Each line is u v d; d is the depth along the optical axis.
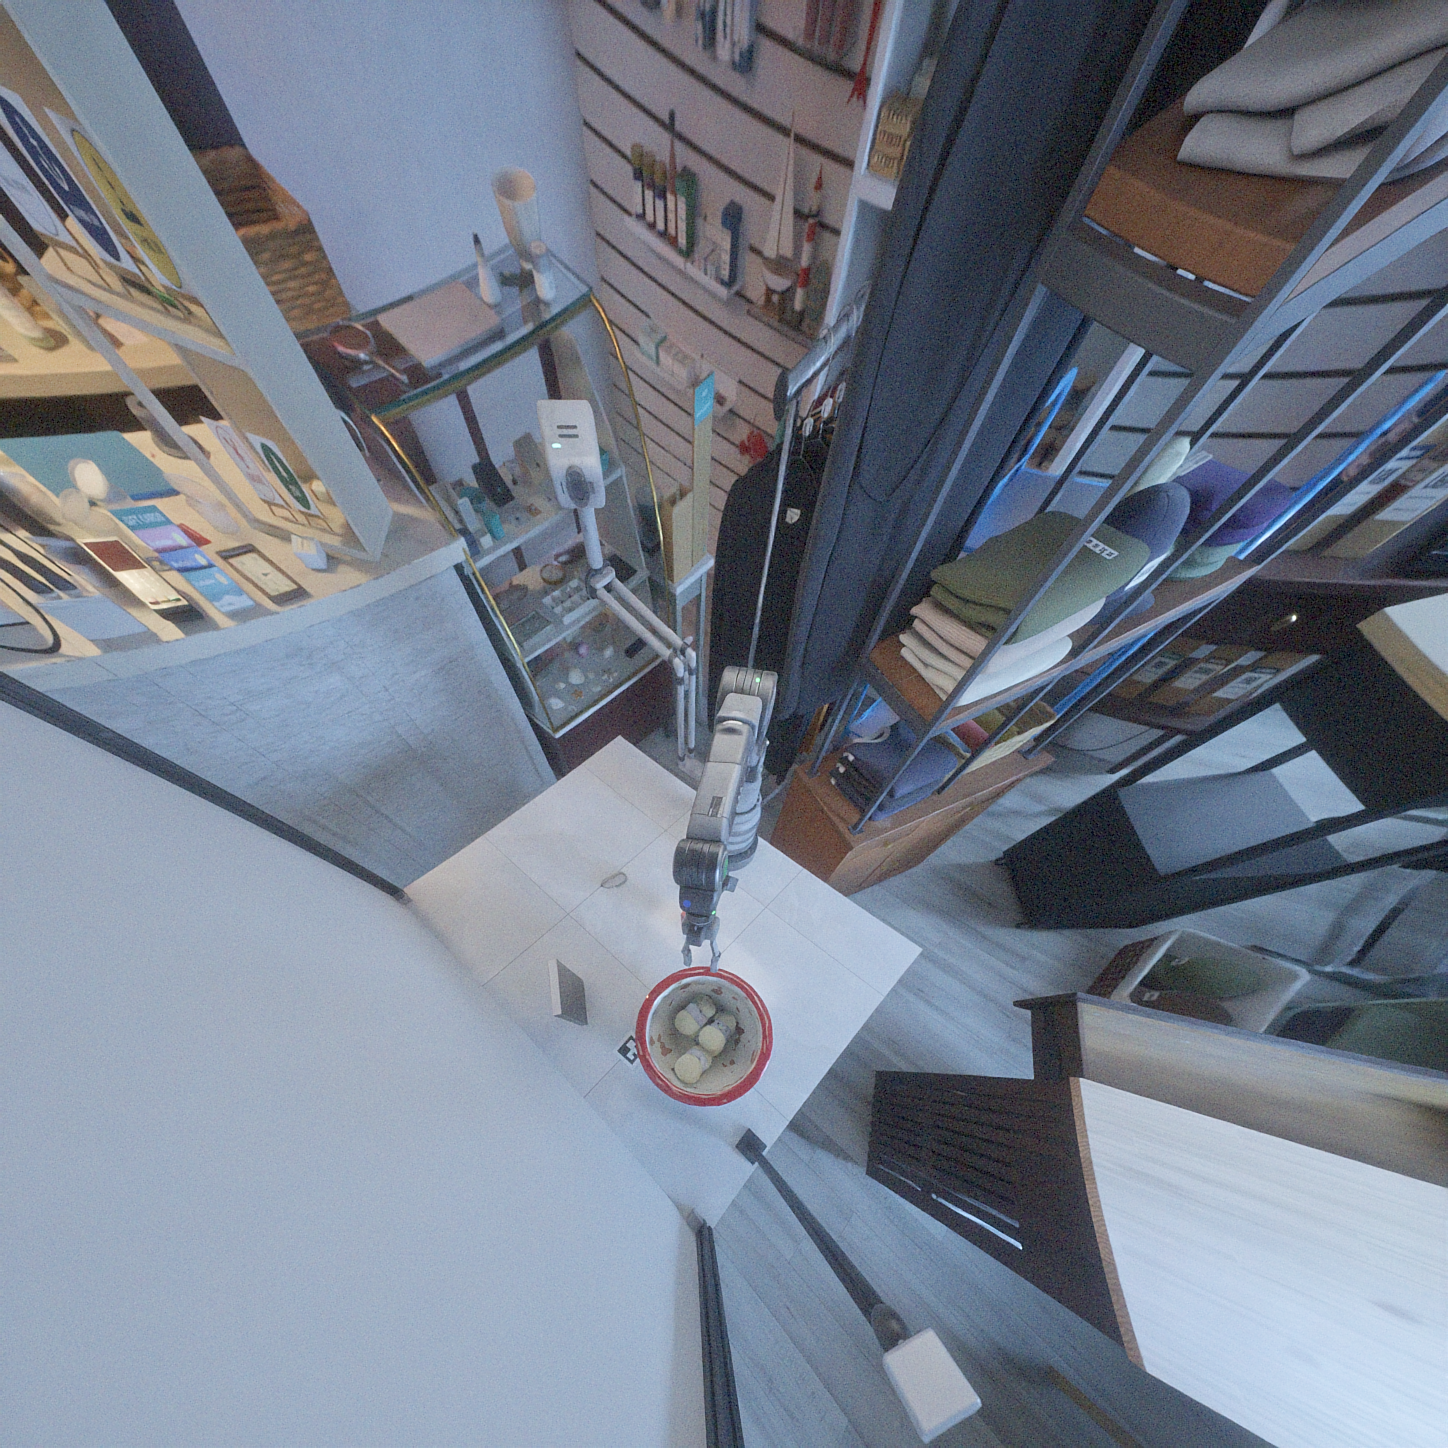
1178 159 0.638
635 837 1.156
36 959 0.302
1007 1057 1.750
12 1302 0.190
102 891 0.388
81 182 1.114
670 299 2.525
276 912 0.541
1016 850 2.001
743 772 0.418
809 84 1.988
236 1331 0.211
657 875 1.104
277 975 0.427
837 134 1.977
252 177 2.003
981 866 2.120
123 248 1.038
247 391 1.245
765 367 2.356
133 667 1.120
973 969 1.903
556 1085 0.798
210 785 0.722
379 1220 0.286
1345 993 1.854
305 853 0.841
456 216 2.328
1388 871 2.041
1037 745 1.382
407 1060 0.458
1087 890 1.694
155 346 1.848
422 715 1.554
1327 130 0.581
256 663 1.245
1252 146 0.611
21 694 0.602
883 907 2.039
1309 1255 0.776
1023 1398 1.393
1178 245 0.621
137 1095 0.261
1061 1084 0.900
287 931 0.517
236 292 1.070
